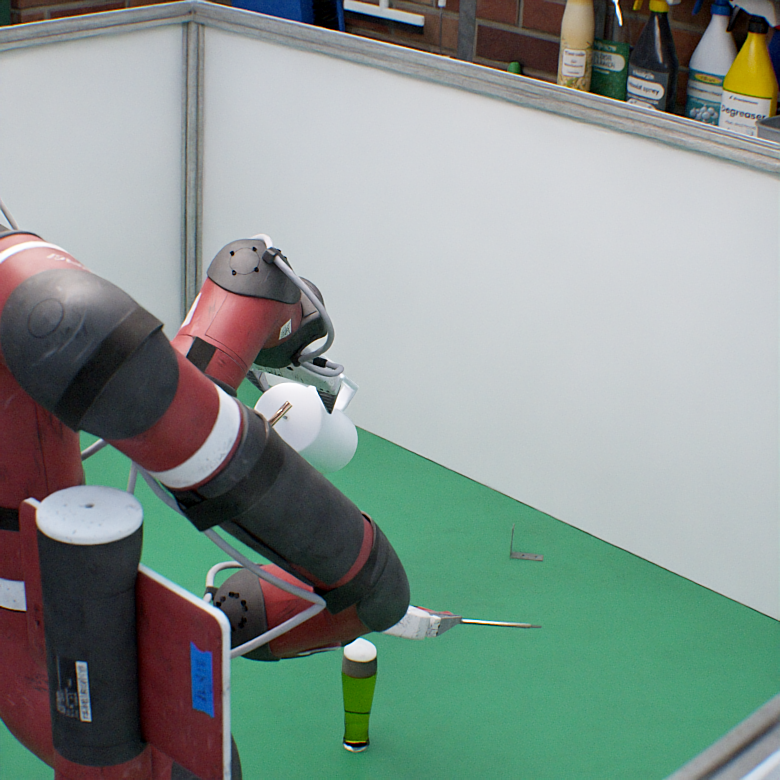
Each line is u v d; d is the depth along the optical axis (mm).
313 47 2554
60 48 2602
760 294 2115
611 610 2245
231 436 1239
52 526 1163
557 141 2292
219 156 2843
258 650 1477
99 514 1178
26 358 1154
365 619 1415
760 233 2089
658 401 2288
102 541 1160
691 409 2249
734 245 2124
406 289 2595
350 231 2652
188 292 2964
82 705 1218
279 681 2046
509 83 2287
